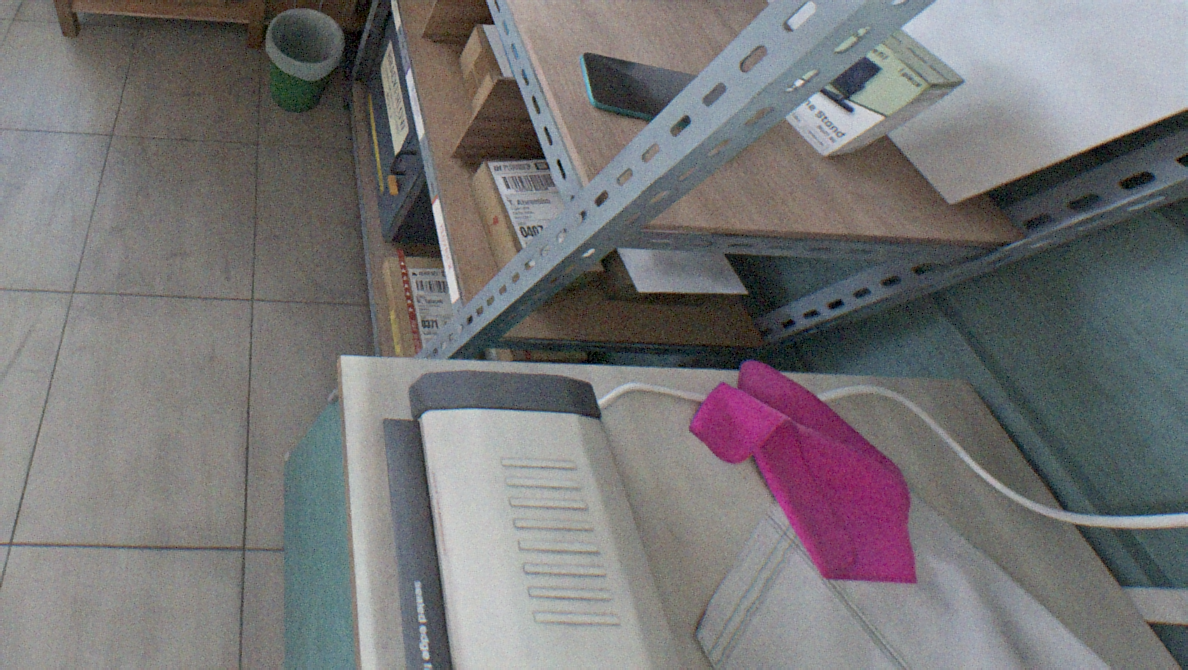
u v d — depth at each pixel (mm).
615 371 524
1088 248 480
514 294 612
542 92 593
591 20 662
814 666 395
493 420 429
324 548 607
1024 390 512
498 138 859
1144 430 445
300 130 1589
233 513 1004
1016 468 495
